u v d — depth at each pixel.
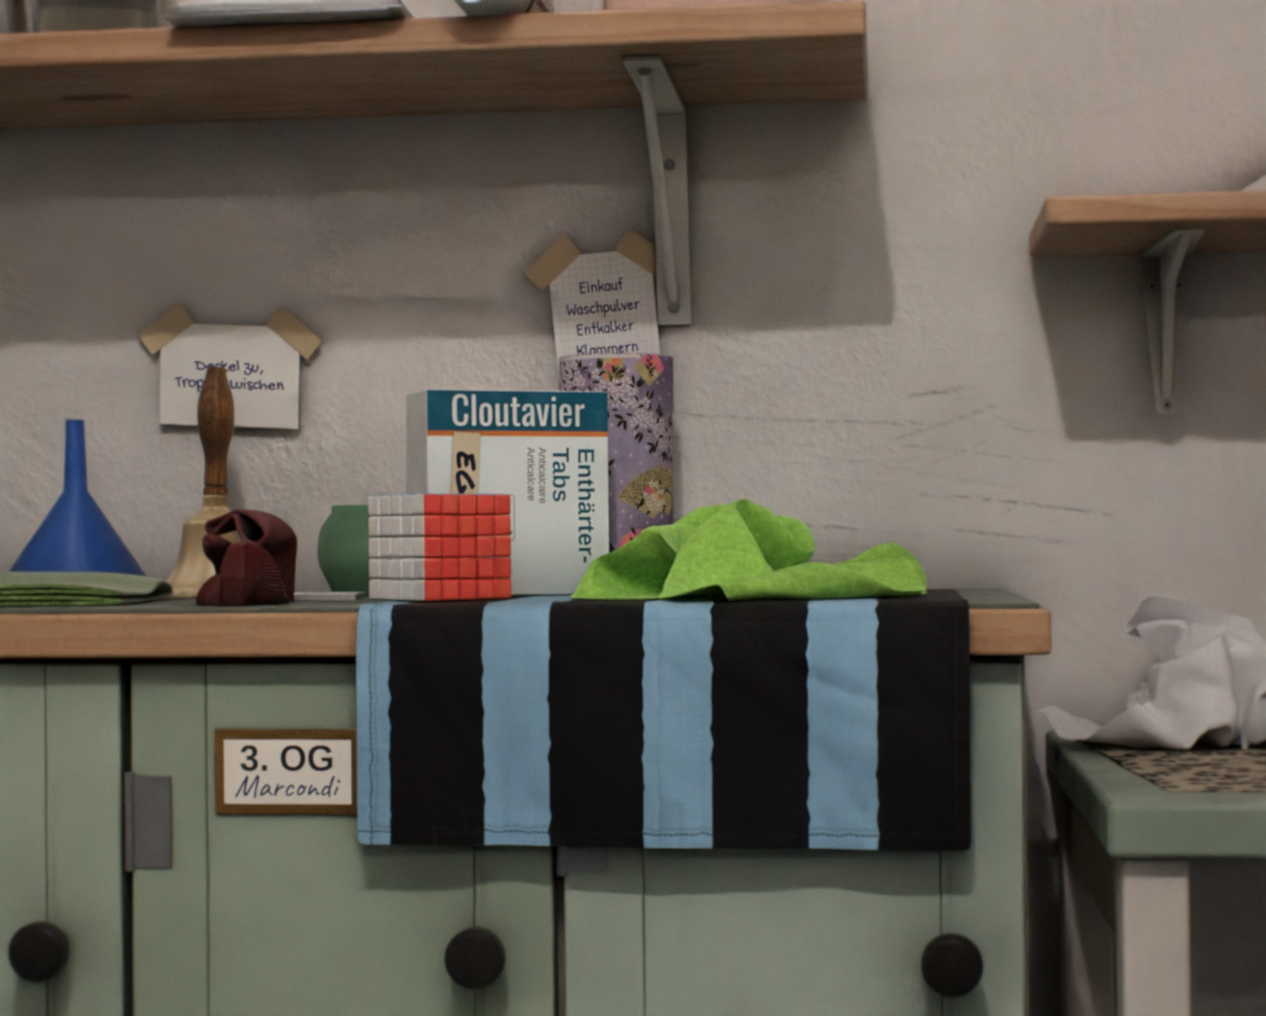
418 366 1.618
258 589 1.290
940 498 1.578
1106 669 1.571
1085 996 1.523
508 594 1.309
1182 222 1.377
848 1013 1.214
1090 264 1.549
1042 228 1.412
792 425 1.587
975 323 1.563
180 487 1.648
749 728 1.196
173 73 1.424
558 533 1.412
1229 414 1.549
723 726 1.198
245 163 1.610
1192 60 1.514
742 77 1.451
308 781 1.250
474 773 1.216
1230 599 1.558
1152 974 1.134
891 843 1.186
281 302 1.625
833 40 1.347
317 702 1.253
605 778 1.205
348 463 1.632
